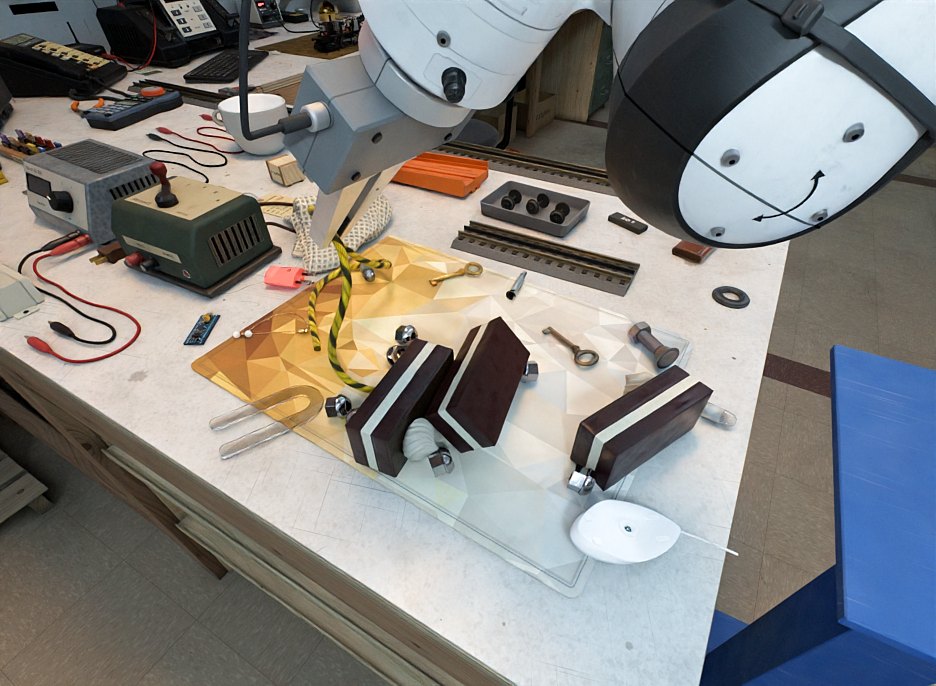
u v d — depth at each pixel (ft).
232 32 5.009
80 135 3.218
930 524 1.248
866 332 6.428
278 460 1.346
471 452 1.355
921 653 1.043
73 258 2.105
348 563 1.137
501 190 2.513
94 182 2.035
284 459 1.349
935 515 1.267
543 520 1.206
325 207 1.064
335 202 1.018
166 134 3.240
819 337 6.349
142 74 4.353
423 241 2.225
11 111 3.487
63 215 2.159
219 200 1.874
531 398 1.504
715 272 2.048
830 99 0.402
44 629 3.756
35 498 4.349
